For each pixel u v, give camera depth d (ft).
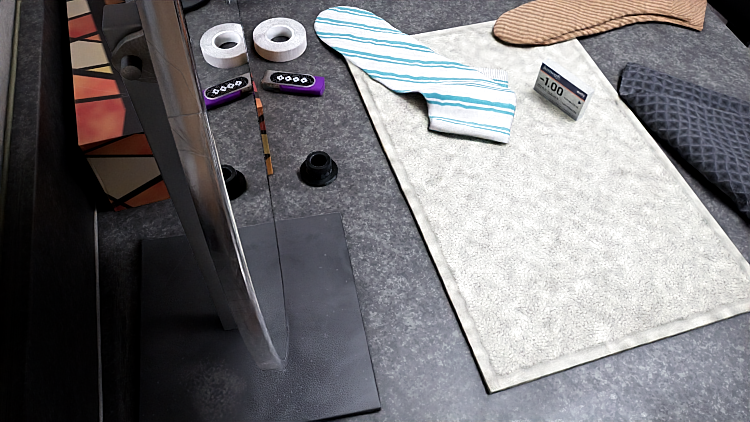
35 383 0.920
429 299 1.363
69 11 1.526
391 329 1.317
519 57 1.842
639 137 1.665
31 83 1.256
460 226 1.467
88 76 1.391
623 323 1.331
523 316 1.332
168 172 0.841
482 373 1.255
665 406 1.240
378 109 1.689
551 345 1.294
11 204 1.077
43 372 0.959
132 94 0.718
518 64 1.823
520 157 1.605
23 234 1.041
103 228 1.440
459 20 1.959
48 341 1.006
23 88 1.247
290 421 1.174
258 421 1.172
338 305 1.324
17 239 1.035
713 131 1.634
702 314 1.352
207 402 1.189
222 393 1.201
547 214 1.498
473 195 1.524
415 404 1.223
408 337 1.307
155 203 1.488
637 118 1.727
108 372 1.237
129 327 1.296
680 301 1.369
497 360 1.270
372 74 1.762
